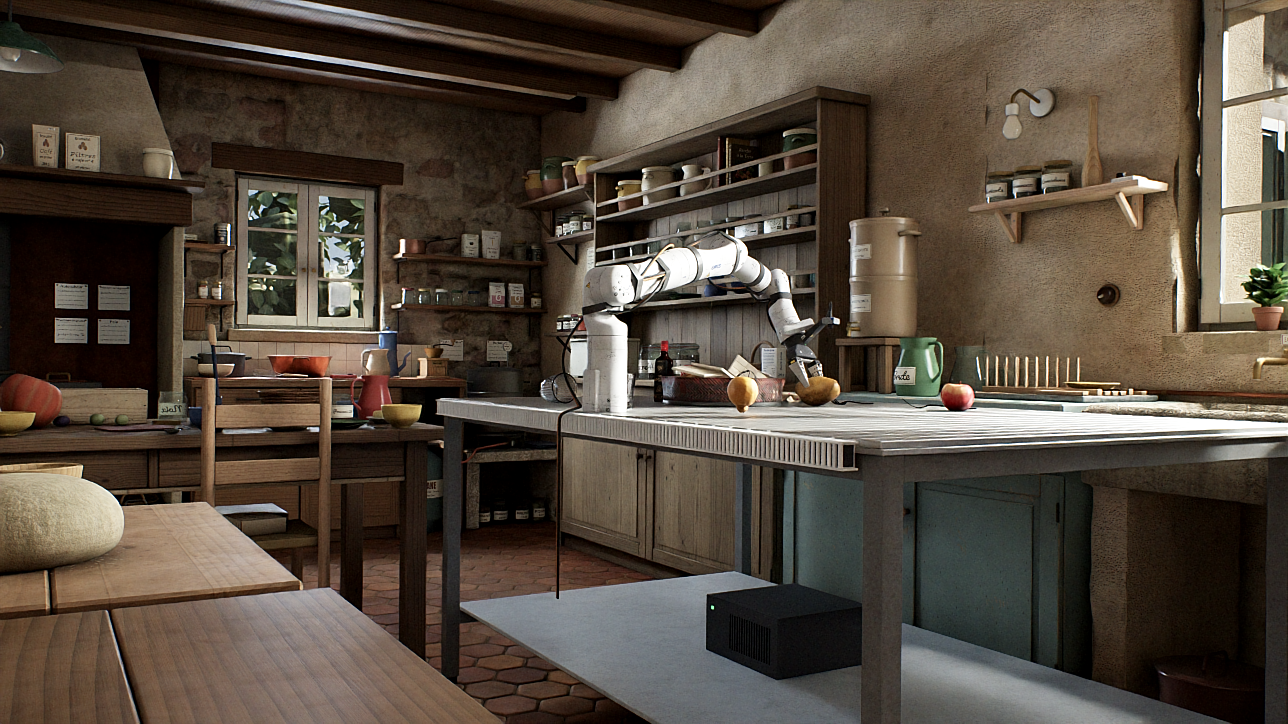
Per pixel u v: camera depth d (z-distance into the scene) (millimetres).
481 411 2754
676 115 5366
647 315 5519
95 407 3328
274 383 5307
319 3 4377
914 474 1533
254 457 3052
